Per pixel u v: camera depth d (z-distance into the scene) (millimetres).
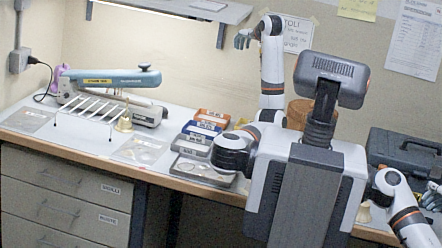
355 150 1615
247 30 2048
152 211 2429
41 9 2401
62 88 2367
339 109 2434
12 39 2239
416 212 1532
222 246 2793
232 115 2565
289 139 1614
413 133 2383
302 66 1521
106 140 2180
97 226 2200
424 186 2025
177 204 2703
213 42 2481
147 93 2634
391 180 1582
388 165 2035
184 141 2262
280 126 1920
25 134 2118
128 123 2267
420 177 2018
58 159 2172
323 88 1522
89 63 2660
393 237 1855
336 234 1568
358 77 1488
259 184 1567
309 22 2350
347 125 2447
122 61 2615
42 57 2516
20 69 2268
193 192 1987
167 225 2833
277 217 1467
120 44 2591
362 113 2414
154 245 2603
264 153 1535
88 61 2659
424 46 2258
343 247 1587
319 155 1436
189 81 2565
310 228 1465
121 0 2202
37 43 2442
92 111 2370
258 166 1550
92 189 2151
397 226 1535
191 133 2303
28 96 2437
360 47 2329
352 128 2446
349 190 1518
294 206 1452
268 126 1683
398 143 2157
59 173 2167
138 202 2117
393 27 2269
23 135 2109
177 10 2160
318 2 2315
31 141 2093
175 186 1997
